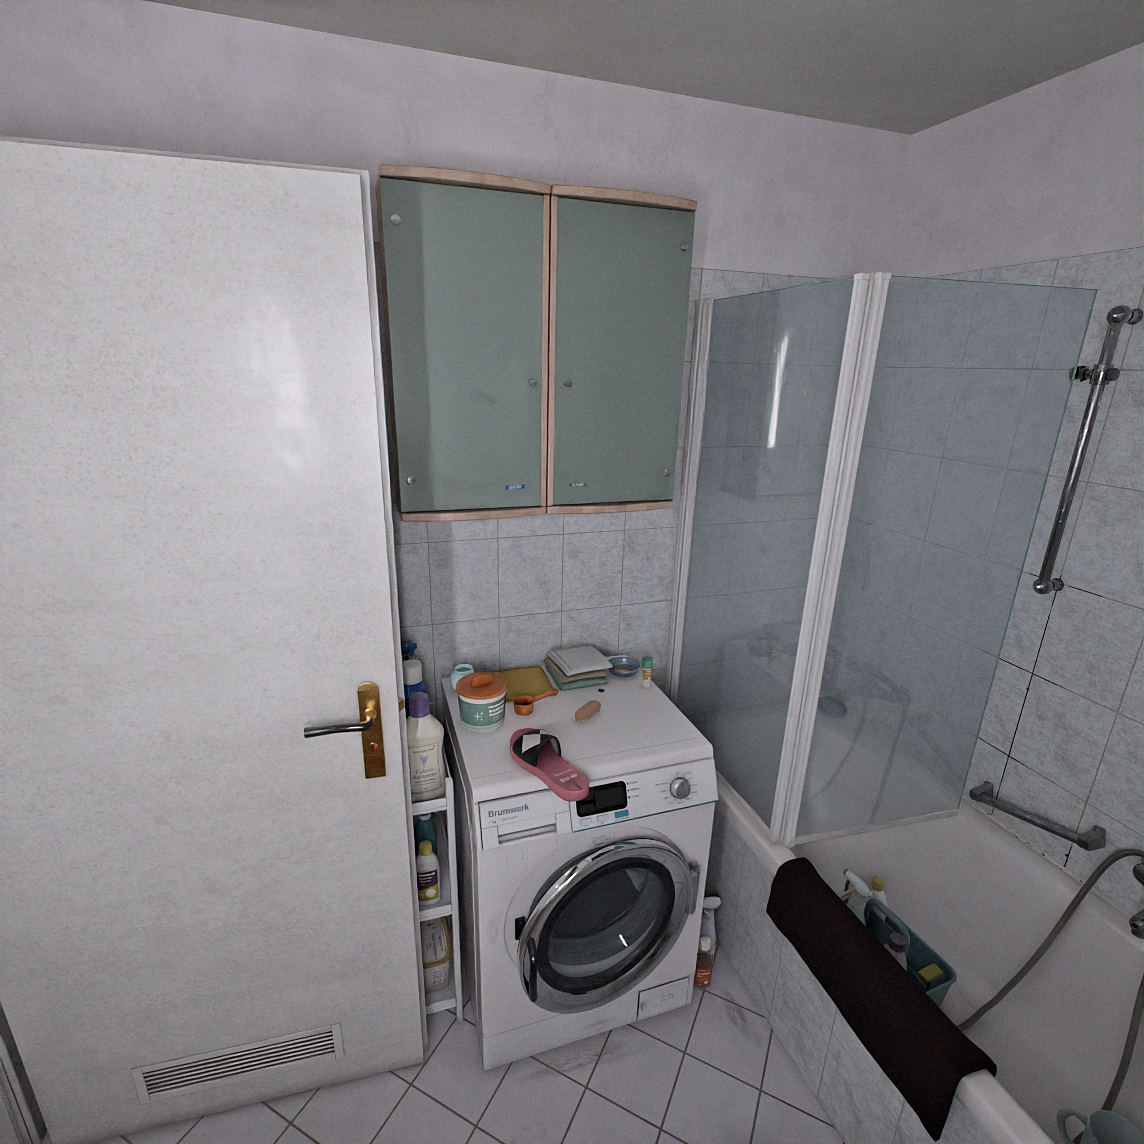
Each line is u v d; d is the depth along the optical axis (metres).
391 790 1.341
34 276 0.921
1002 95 1.565
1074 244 1.454
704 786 1.524
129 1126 1.447
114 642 1.108
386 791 1.339
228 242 0.966
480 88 1.464
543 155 1.549
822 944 1.413
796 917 1.495
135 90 1.276
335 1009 1.489
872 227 1.892
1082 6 1.182
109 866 1.236
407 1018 1.555
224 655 1.163
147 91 1.282
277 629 1.172
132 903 1.273
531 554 1.861
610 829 1.472
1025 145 1.539
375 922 1.439
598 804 1.438
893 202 1.888
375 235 1.488
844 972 1.346
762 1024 1.738
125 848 1.233
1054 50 1.344
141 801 1.211
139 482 1.039
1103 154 1.385
